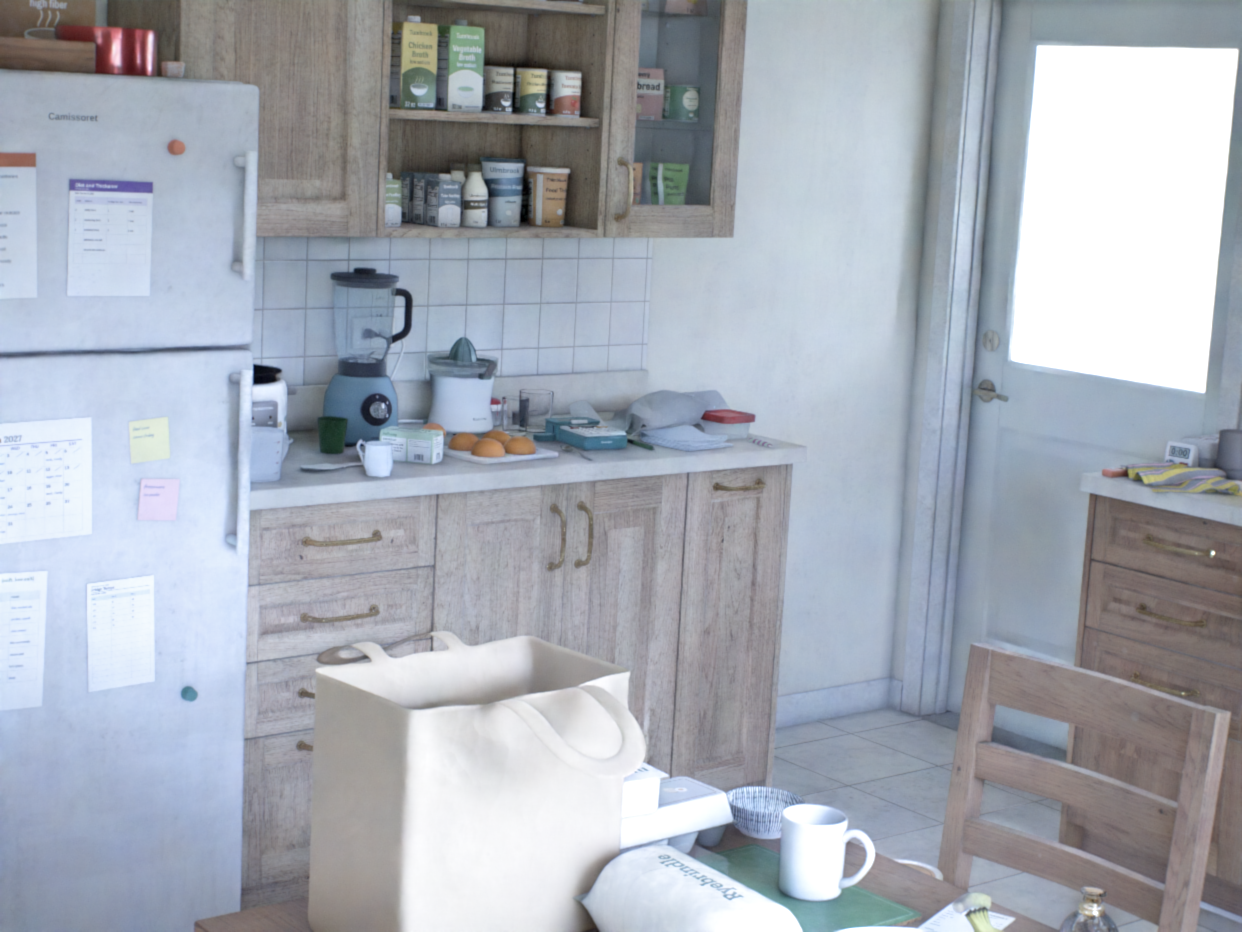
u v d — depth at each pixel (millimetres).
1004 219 5872
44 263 3674
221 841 4081
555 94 4805
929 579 6045
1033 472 5851
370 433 4630
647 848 2406
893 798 5371
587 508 4614
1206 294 5390
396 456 4489
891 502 6078
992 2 5805
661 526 4786
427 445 4467
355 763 2313
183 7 4151
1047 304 5794
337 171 4427
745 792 2853
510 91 4706
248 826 4246
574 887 2424
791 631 5915
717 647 4954
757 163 5559
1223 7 5277
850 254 5819
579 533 4644
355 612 4321
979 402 5986
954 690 6131
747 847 2734
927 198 5958
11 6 4072
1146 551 4713
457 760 2285
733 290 5580
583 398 5305
